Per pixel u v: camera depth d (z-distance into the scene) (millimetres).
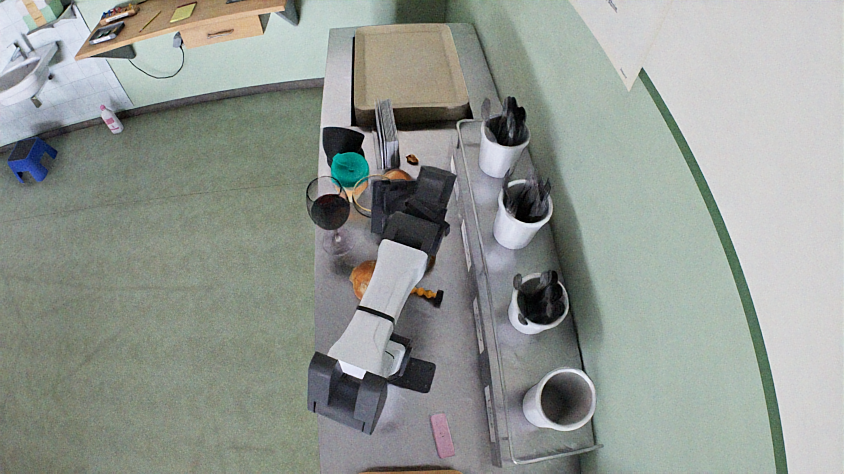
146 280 1829
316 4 1915
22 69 1621
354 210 1053
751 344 337
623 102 575
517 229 819
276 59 2215
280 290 1832
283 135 2260
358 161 985
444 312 934
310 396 484
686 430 439
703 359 421
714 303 405
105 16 1535
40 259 1855
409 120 1206
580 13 649
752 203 335
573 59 721
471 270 922
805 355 258
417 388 843
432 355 887
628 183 595
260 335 1731
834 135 216
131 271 1848
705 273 423
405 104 1182
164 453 1448
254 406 1584
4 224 1964
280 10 1519
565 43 741
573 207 813
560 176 865
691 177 438
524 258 894
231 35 1596
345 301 941
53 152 2206
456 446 795
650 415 533
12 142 2242
